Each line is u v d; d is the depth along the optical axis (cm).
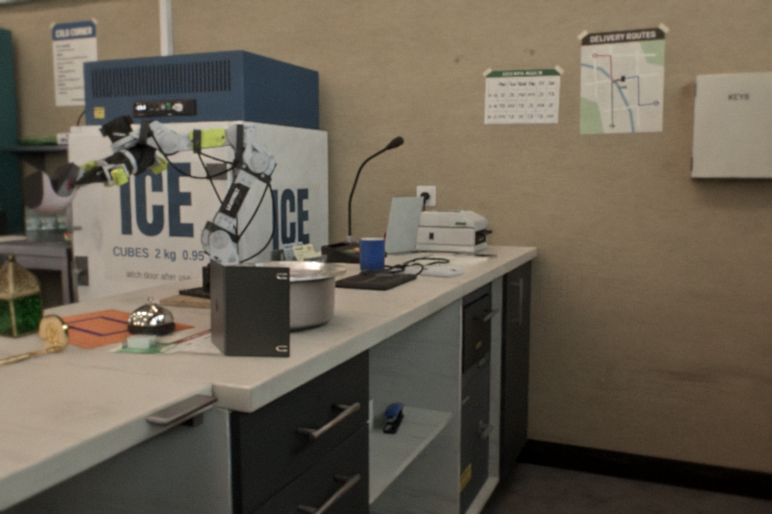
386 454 177.5
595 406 287.1
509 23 284.1
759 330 261.5
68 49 371.3
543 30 279.4
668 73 264.0
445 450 210.9
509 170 290.3
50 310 153.1
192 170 257.4
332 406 126.2
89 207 277.8
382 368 215.9
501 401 255.3
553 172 283.7
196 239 260.0
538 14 279.5
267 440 106.5
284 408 110.7
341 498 131.4
